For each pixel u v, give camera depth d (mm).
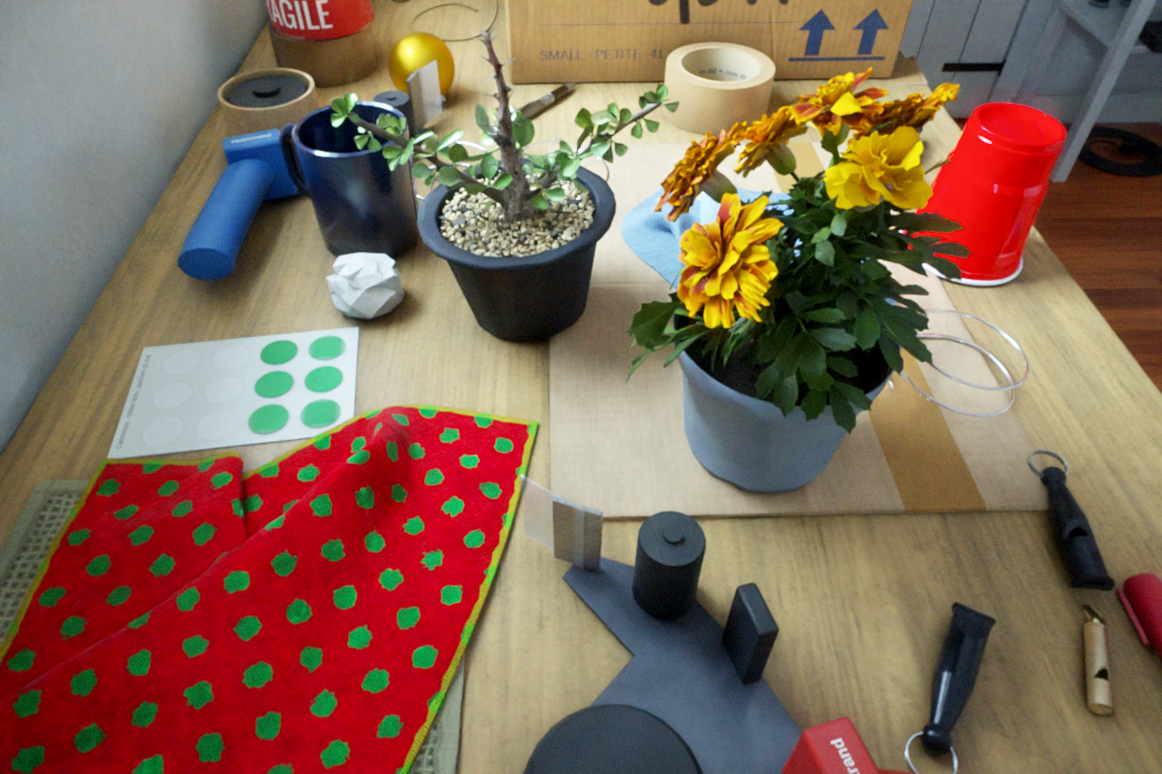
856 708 377
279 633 387
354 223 585
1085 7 2013
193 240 562
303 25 785
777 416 389
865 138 310
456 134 476
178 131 749
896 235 396
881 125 318
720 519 452
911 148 299
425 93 776
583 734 316
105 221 624
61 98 571
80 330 560
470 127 770
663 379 525
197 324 565
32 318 535
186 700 360
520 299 512
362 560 420
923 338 556
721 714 369
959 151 573
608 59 821
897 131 297
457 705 373
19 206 524
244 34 916
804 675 388
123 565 421
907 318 342
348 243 600
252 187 619
